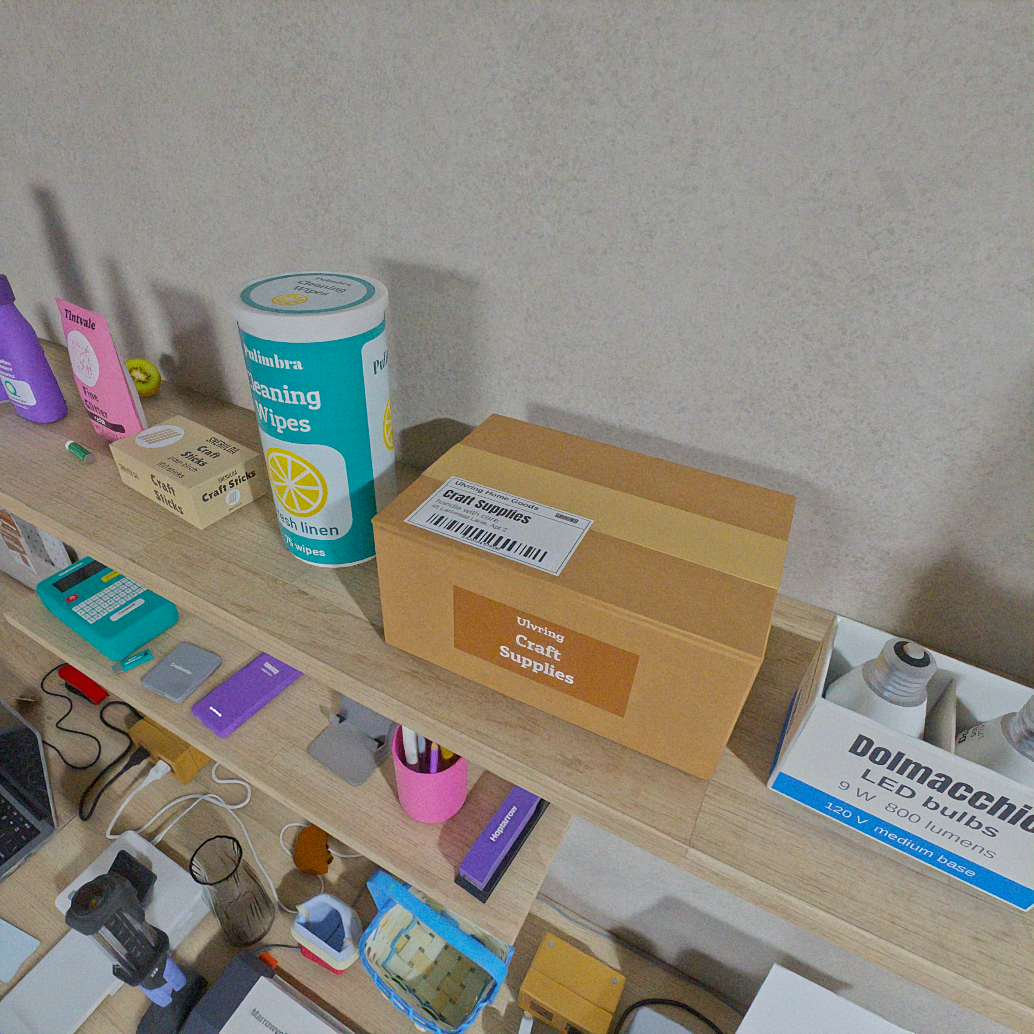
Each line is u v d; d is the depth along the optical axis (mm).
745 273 396
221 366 695
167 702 831
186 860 1005
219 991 799
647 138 383
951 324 357
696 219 394
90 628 869
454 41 405
